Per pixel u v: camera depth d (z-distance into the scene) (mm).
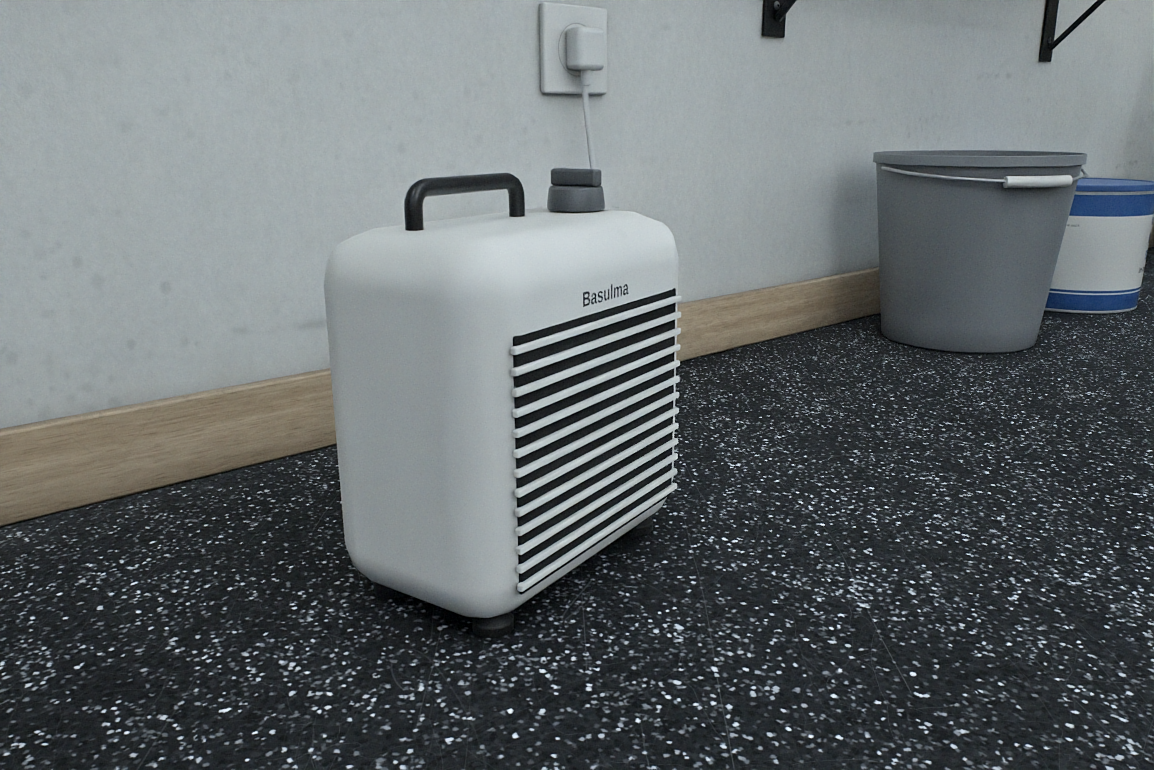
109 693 464
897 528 648
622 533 594
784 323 1227
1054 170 1058
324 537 639
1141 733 429
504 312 453
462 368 454
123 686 470
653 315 573
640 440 583
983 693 460
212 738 429
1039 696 457
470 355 452
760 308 1186
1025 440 826
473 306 445
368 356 486
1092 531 642
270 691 465
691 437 839
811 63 1175
